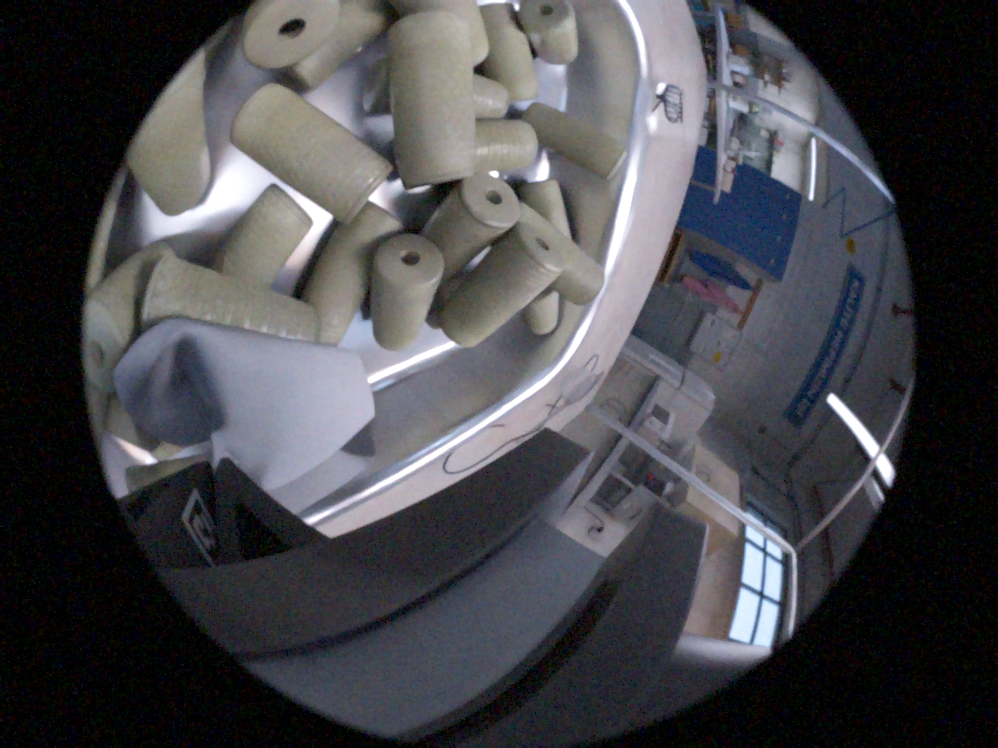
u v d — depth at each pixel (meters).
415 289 0.081
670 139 0.283
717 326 2.623
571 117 0.102
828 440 1.237
